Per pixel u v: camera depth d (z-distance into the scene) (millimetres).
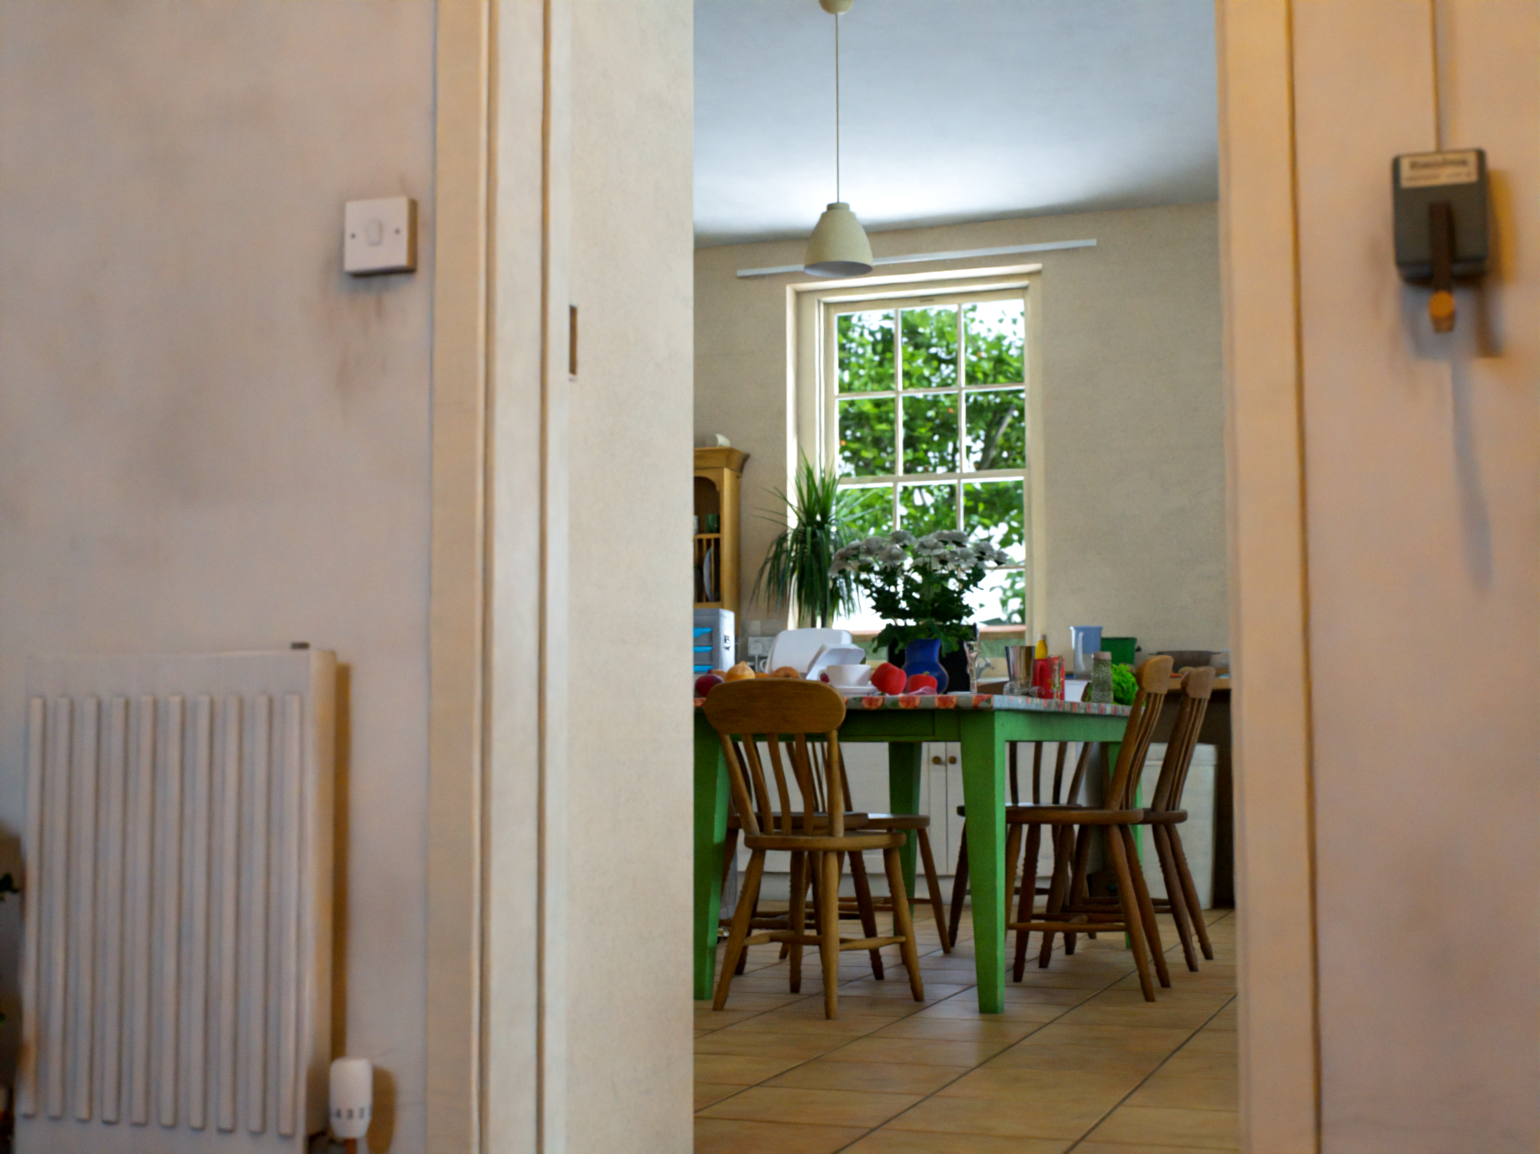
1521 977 1958
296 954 2310
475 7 2416
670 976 3079
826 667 5416
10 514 2609
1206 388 8607
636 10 3076
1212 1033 4517
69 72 2634
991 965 4885
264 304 2504
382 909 2381
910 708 4875
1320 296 2075
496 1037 2335
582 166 2874
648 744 3029
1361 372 2055
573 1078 2751
